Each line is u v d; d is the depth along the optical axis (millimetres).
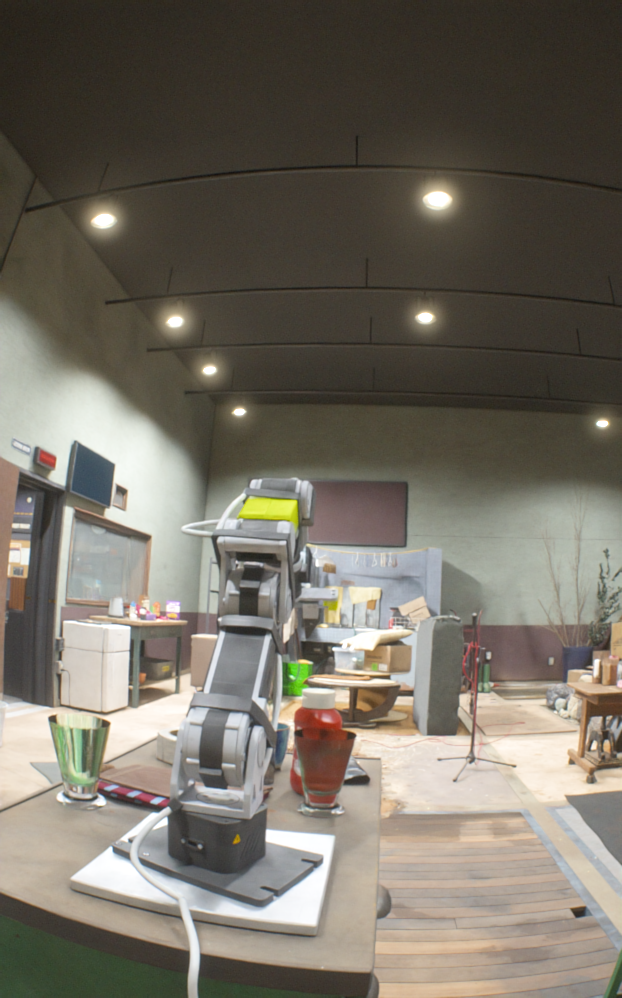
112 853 476
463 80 2961
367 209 4578
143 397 6831
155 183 3745
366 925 399
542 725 5141
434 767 3827
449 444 9261
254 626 632
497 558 8843
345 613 8553
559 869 1924
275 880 448
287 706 6473
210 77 3051
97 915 365
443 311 6300
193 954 321
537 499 8937
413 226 4771
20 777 2716
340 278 5772
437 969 1267
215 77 3054
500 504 8992
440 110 3291
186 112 3395
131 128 3514
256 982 321
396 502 9130
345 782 858
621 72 2524
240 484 9519
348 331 6986
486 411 9294
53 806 604
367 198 4423
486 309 6143
